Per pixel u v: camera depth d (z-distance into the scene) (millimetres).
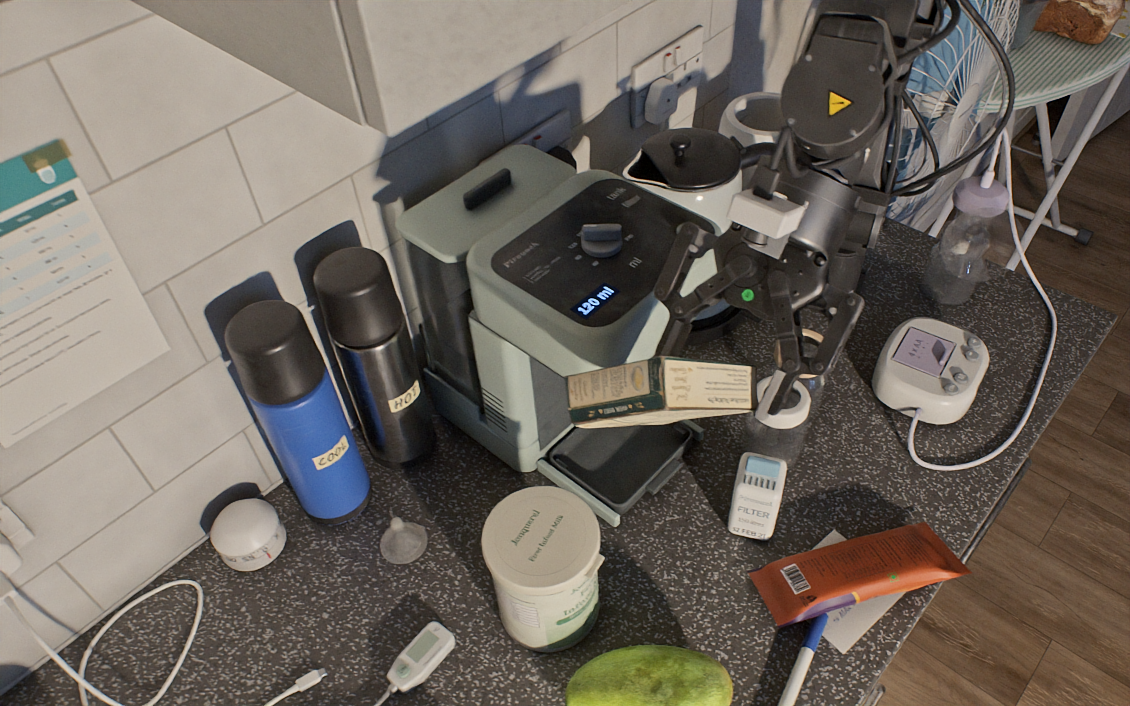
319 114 751
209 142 685
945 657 1703
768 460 805
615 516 870
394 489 929
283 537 881
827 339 562
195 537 886
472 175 848
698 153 944
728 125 1123
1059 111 3016
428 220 801
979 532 980
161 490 821
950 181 2587
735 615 812
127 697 785
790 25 1346
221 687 787
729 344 1054
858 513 882
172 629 829
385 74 387
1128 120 2959
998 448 924
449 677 784
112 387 726
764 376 1016
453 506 911
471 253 745
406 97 402
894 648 784
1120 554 1839
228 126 691
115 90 611
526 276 719
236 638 819
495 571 712
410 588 847
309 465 820
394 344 816
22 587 755
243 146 710
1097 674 1667
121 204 655
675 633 803
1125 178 2737
